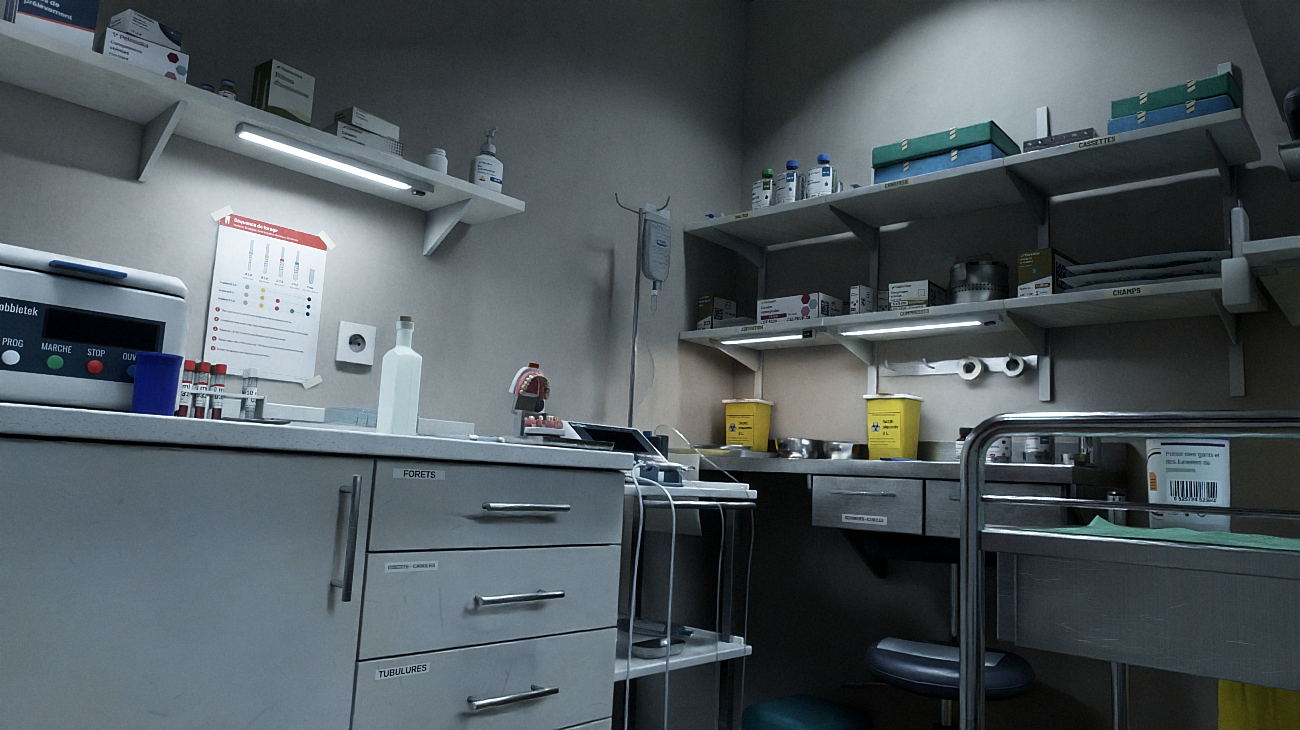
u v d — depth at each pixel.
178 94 1.350
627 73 2.424
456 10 1.992
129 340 1.091
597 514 1.555
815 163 2.622
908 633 2.234
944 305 1.991
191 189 1.537
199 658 1.043
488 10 2.062
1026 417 0.871
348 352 1.736
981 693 0.871
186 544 1.038
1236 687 1.529
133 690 0.988
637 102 2.449
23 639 0.913
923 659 1.819
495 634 1.373
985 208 2.244
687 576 2.509
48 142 1.378
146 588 1.003
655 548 2.411
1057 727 1.970
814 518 1.994
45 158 1.374
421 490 1.285
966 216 2.276
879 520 1.884
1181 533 1.029
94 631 0.962
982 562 0.889
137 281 1.107
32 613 0.921
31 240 1.355
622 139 2.394
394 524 1.248
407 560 1.261
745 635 2.570
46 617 0.930
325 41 1.744
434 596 1.292
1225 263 1.358
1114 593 0.870
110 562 0.977
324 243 1.719
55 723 0.931
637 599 2.167
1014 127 2.220
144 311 1.107
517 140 2.110
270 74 1.524
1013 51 2.248
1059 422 0.847
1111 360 1.994
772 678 2.489
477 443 1.341
